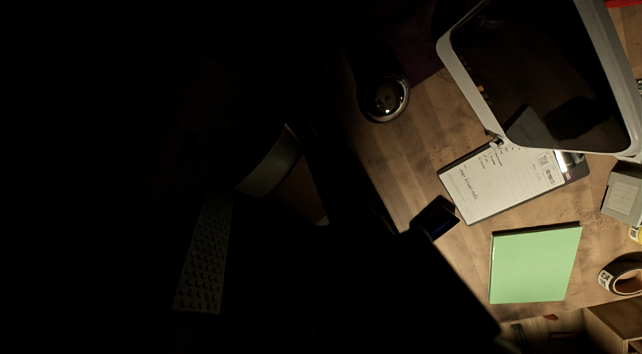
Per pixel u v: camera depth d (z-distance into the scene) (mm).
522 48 184
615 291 362
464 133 337
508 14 173
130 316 1976
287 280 1931
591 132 183
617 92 147
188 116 626
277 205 133
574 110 183
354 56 325
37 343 1617
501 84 234
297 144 127
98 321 1756
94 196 2122
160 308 62
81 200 2222
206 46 588
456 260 440
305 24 323
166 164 711
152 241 2197
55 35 558
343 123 375
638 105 144
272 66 1175
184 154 704
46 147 1793
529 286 415
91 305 2054
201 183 117
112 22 503
